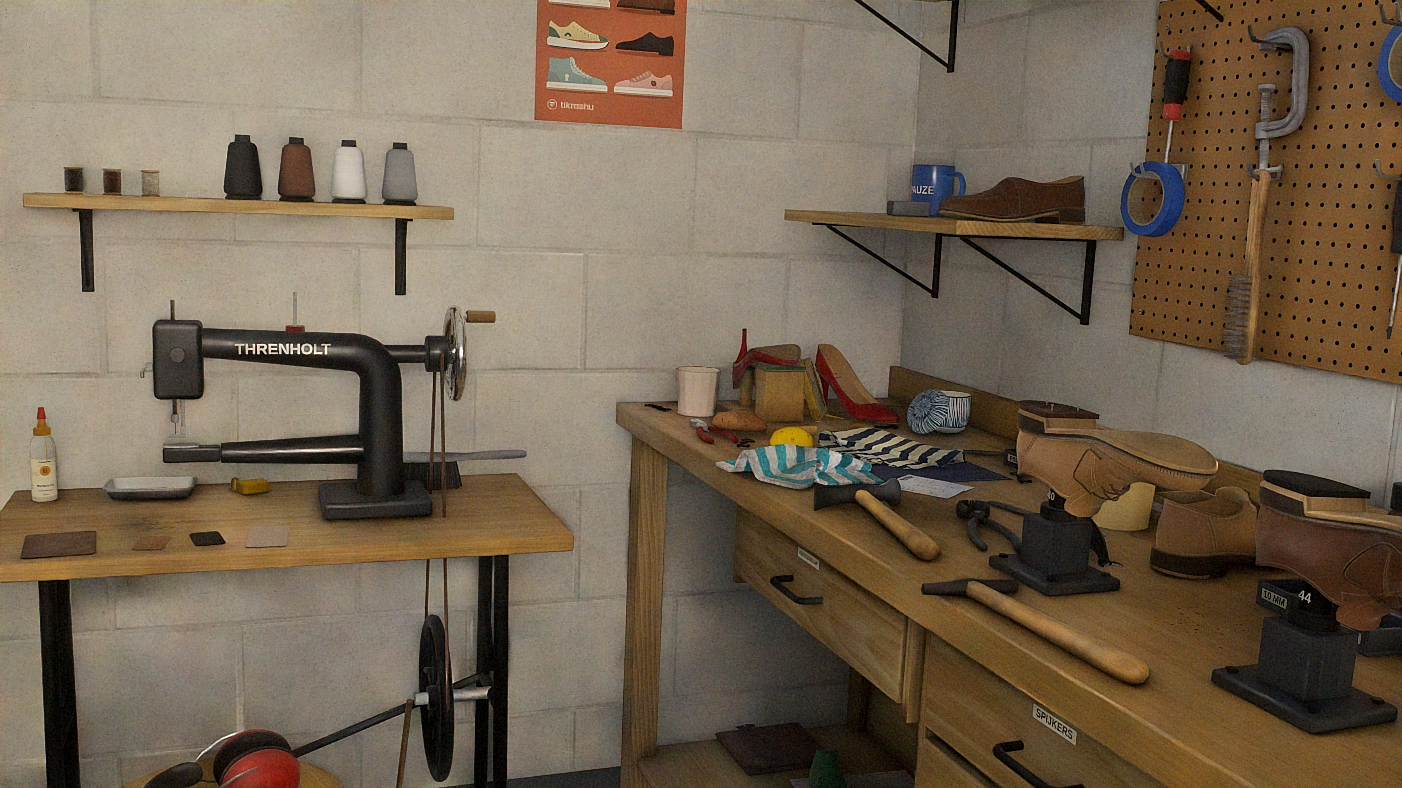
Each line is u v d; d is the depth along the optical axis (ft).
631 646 8.355
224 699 7.760
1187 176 6.122
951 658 4.551
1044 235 6.509
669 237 8.268
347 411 7.734
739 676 8.989
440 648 7.086
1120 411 6.737
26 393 7.094
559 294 8.076
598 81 7.923
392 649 8.079
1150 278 6.387
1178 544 4.781
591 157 7.999
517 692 8.424
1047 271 7.333
